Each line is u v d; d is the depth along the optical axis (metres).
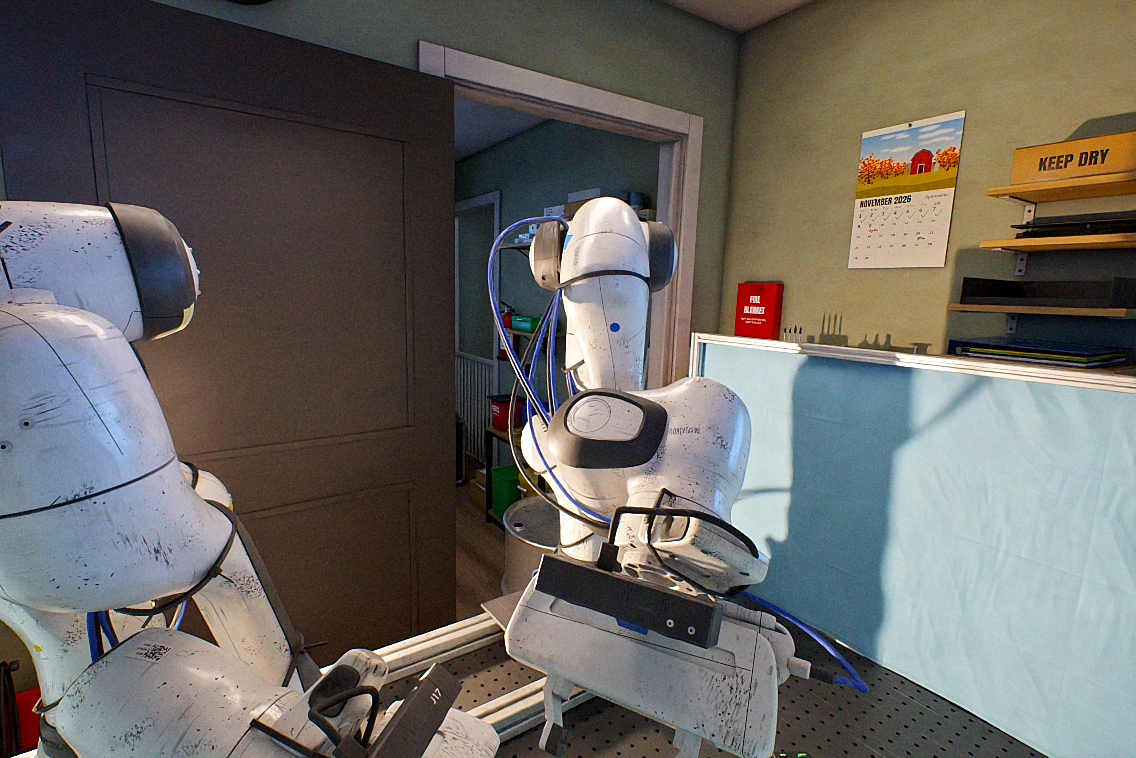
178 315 0.424
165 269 0.403
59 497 0.308
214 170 1.195
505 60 1.609
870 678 0.951
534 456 0.932
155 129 1.127
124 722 0.346
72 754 0.568
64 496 0.310
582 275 0.629
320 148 1.310
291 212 1.293
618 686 0.387
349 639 1.529
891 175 1.676
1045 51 1.364
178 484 0.372
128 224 0.393
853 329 1.808
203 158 1.180
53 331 0.312
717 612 0.344
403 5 1.437
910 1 1.606
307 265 1.330
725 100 2.104
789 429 1.107
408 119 1.419
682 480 0.445
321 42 1.349
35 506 0.304
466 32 1.536
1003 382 0.814
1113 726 0.737
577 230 0.678
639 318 0.644
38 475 0.303
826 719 0.856
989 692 0.856
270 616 0.460
